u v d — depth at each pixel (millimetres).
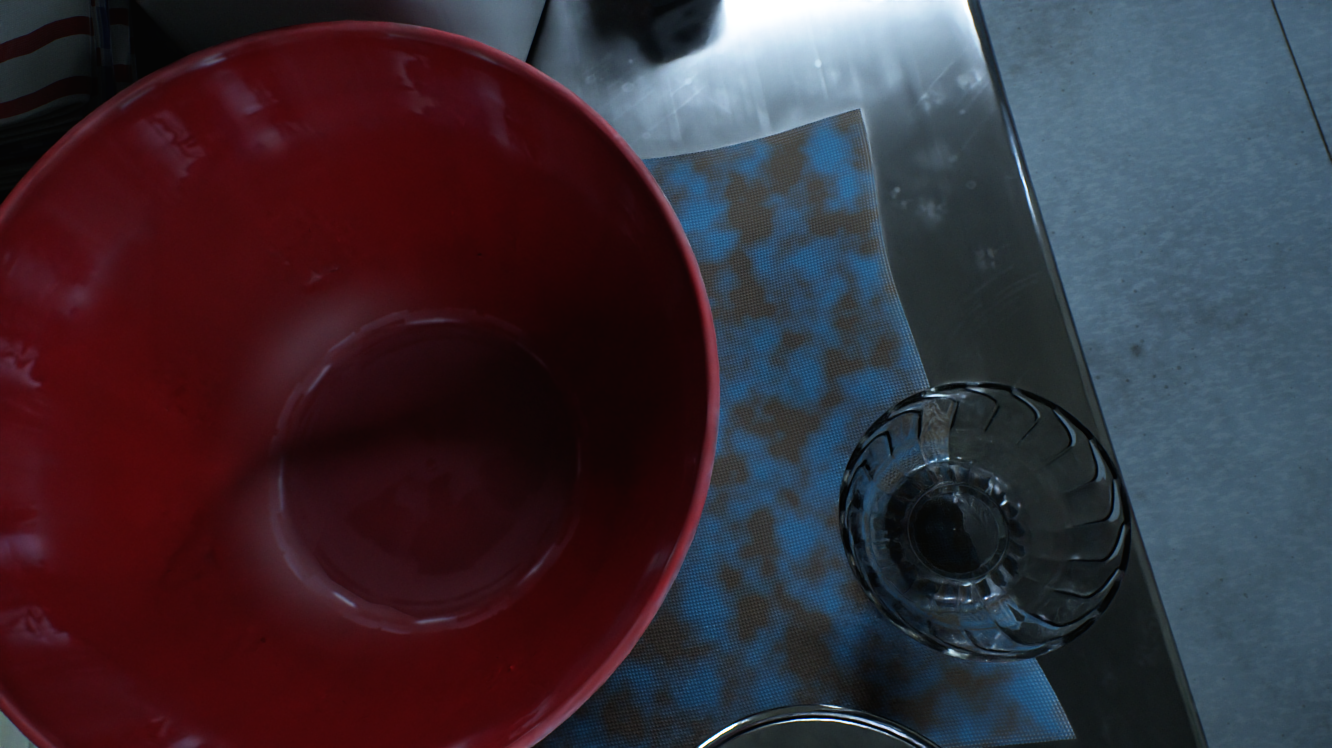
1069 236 1499
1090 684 500
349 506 541
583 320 523
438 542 532
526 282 535
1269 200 1487
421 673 495
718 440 539
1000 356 538
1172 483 1412
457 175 501
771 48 587
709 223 566
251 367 543
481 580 525
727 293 557
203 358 525
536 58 599
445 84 454
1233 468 1410
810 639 513
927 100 572
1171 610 1376
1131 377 1447
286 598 522
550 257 514
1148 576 510
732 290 557
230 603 505
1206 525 1396
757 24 592
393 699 476
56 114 567
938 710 501
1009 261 548
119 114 443
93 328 480
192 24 566
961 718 499
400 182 510
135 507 494
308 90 465
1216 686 1352
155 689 440
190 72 444
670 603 523
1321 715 1335
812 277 555
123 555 479
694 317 402
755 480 533
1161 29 1557
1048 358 535
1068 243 1497
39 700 397
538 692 422
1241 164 1502
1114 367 1452
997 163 561
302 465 549
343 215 523
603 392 525
